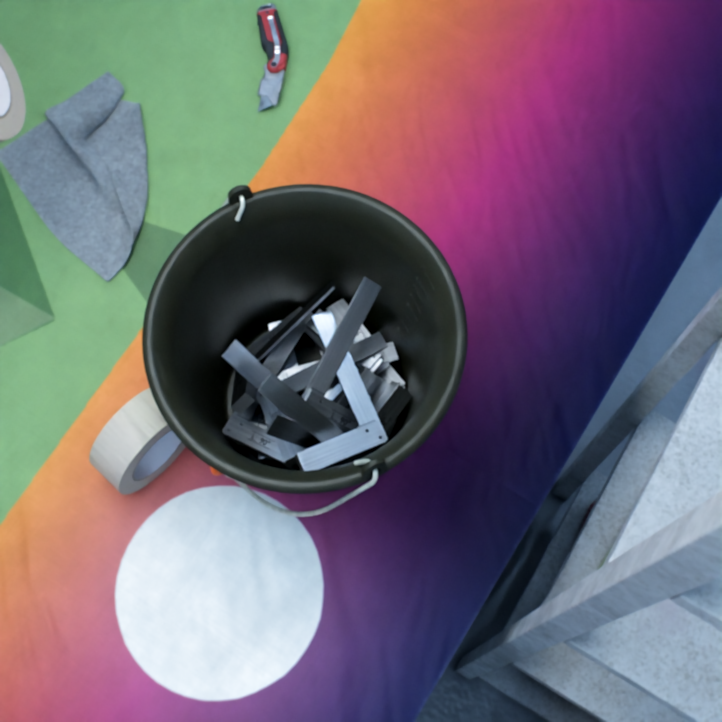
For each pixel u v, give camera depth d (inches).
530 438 48.53
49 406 48.89
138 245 51.70
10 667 44.96
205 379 45.73
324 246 44.90
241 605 45.90
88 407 48.89
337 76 55.06
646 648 39.25
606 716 51.84
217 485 47.69
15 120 39.93
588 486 70.15
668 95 54.80
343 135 53.87
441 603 45.99
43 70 55.07
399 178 53.05
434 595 46.10
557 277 51.27
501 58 55.50
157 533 46.94
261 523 47.12
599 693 52.21
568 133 53.99
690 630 39.48
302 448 43.70
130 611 45.78
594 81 55.06
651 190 52.91
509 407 49.02
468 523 47.18
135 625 45.59
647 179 53.12
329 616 45.77
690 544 22.24
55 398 49.03
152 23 56.10
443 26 56.16
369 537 46.94
